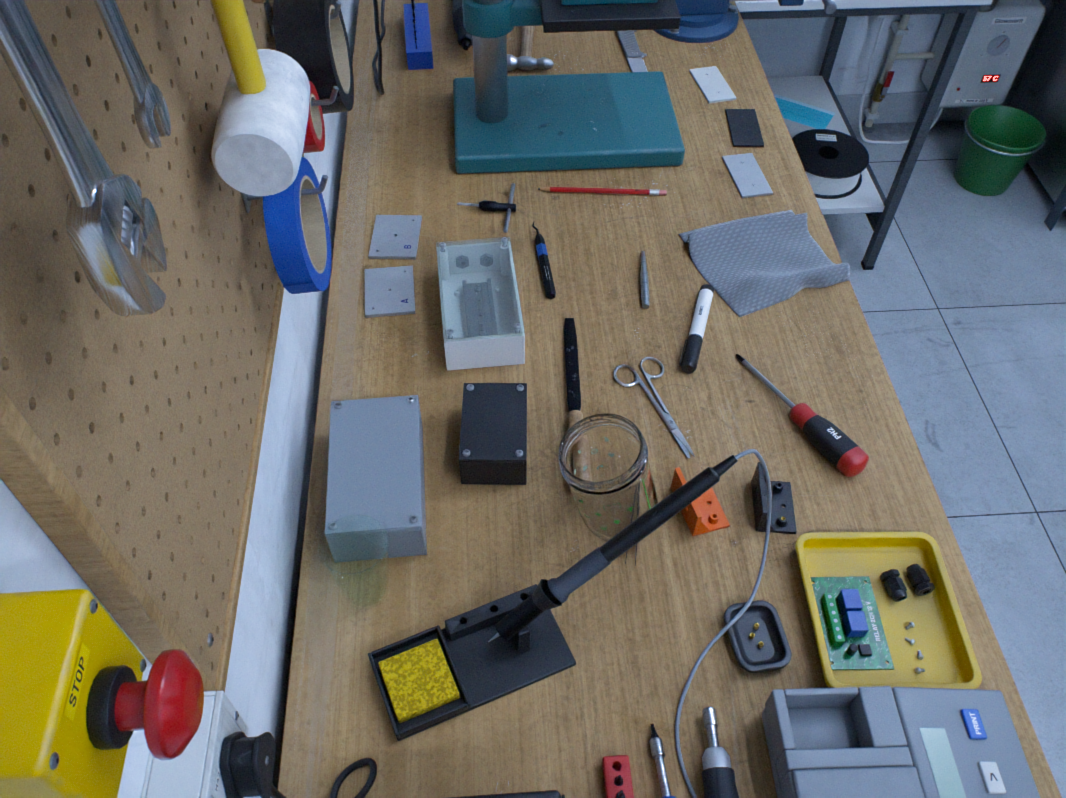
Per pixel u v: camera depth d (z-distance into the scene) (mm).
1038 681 1685
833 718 767
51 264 402
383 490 869
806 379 1033
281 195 714
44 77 317
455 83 1352
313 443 975
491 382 1027
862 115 2761
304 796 748
